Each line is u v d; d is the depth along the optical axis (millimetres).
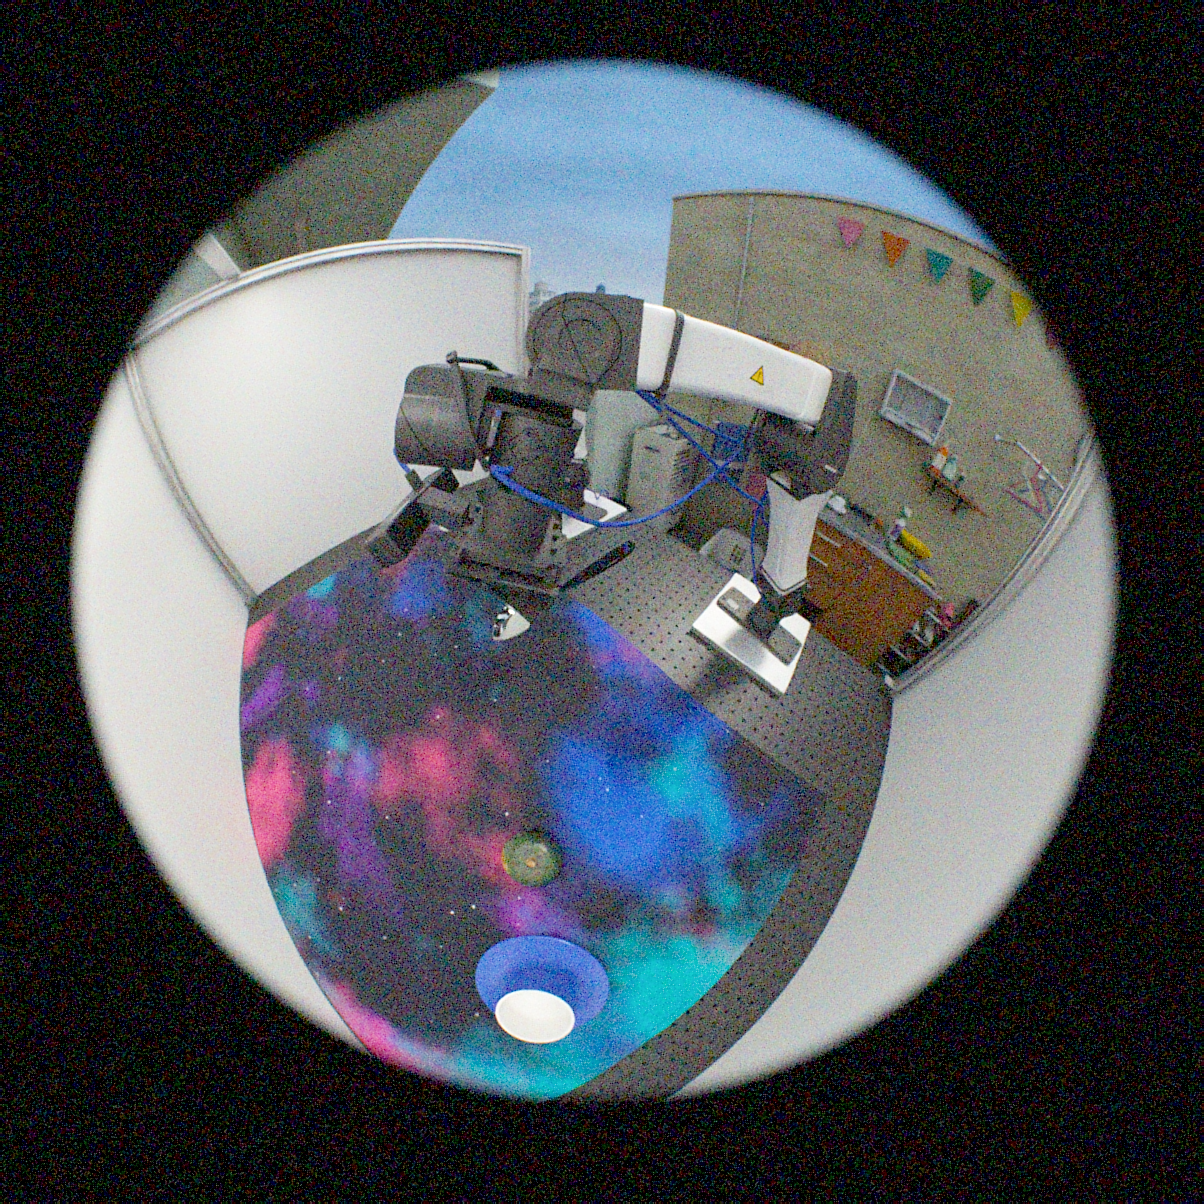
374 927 108
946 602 869
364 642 428
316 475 492
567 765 331
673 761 338
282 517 458
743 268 823
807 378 146
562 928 167
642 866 232
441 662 425
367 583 536
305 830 169
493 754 331
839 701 388
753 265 784
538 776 316
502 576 223
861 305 560
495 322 597
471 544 202
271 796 177
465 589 547
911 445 770
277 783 197
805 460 199
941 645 270
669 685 427
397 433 125
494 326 605
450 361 109
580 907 191
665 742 359
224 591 323
